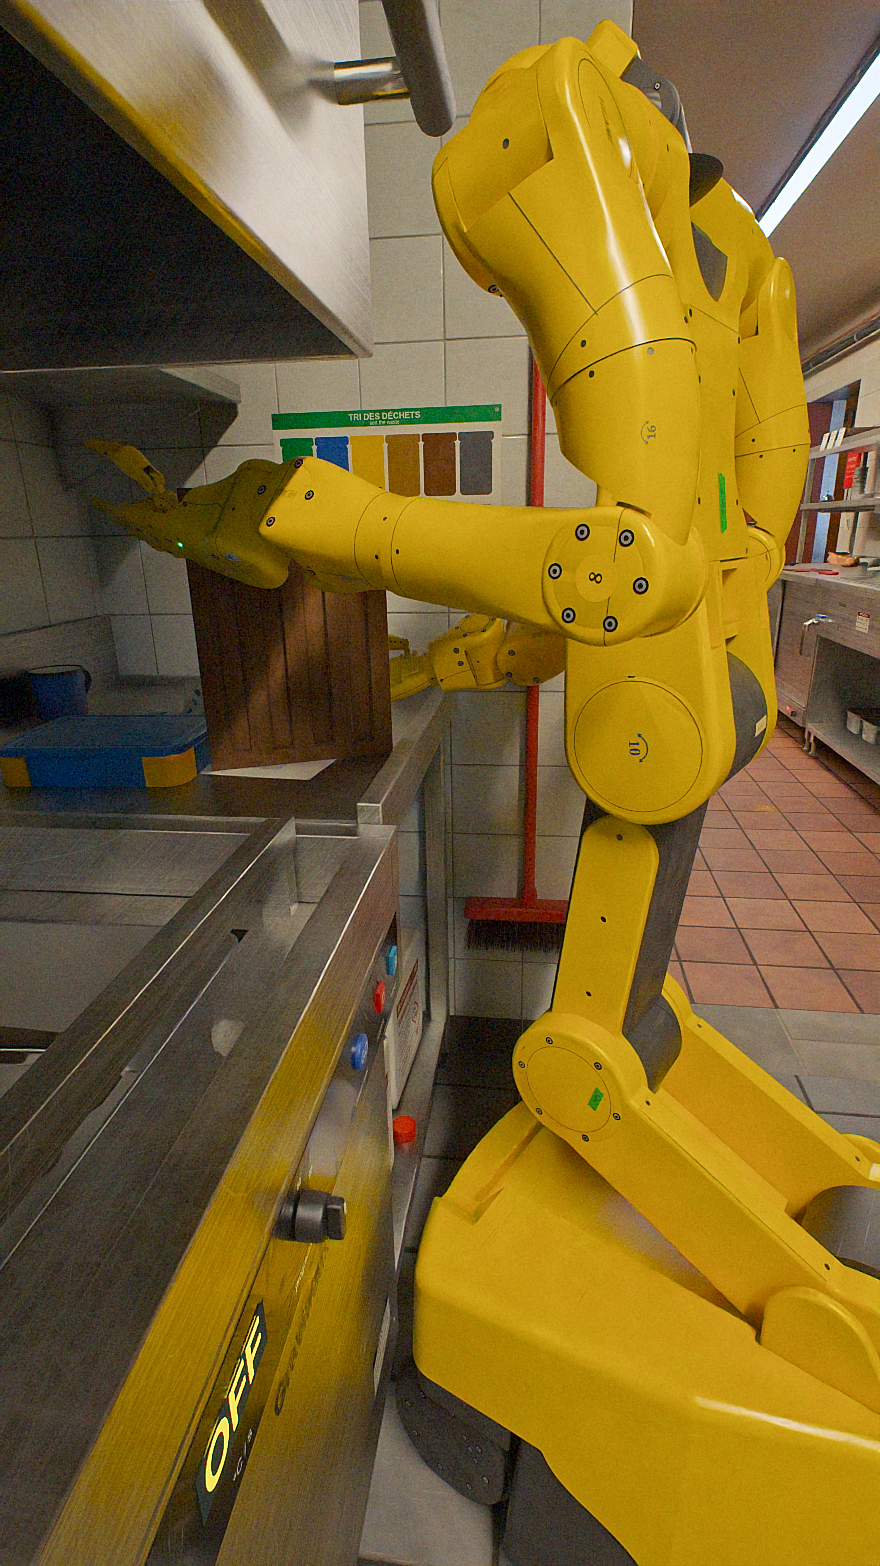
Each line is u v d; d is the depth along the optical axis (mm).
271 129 402
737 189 3340
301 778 940
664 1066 897
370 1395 842
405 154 1224
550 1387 790
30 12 217
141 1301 308
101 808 854
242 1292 394
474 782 1560
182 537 728
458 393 1328
